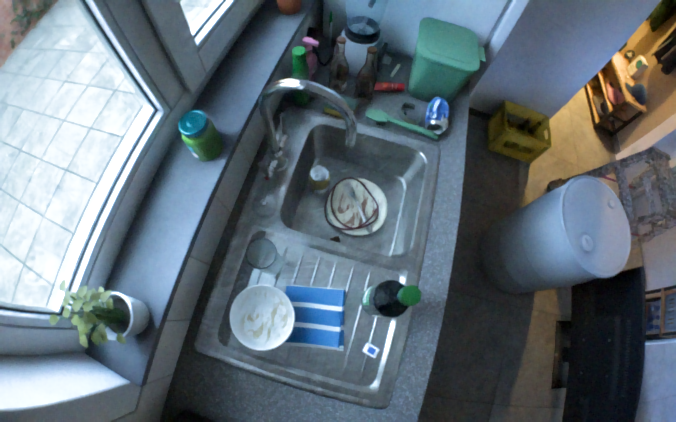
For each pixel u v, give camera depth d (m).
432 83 0.843
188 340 0.647
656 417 1.150
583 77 1.403
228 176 0.694
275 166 0.764
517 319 1.531
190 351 0.637
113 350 0.459
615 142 2.047
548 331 1.499
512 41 1.415
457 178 0.838
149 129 0.558
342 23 0.980
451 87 0.834
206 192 0.589
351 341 0.668
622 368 0.975
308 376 0.630
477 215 1.771
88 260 0.452
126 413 0.428
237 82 0.700
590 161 1.984
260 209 0.771
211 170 0.608
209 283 0.703
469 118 2.053
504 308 1.556
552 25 1.222
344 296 0.703
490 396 1.364
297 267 0.731
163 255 0.536
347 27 0.836
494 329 1.511
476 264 1.654
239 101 0.678
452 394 1.375
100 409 0.350
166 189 0.588
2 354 0.251
